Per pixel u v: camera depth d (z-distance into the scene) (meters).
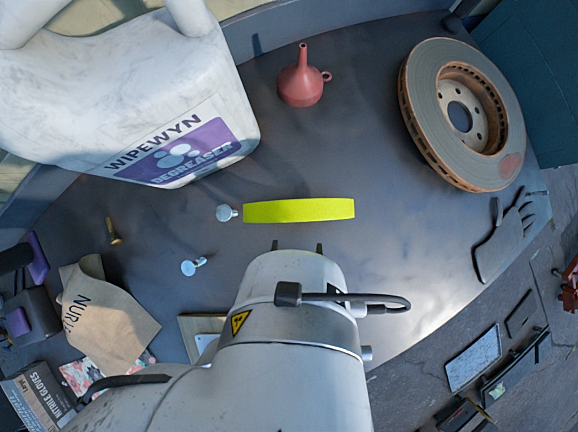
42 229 0.286
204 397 0.054
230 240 0.295
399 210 0.300
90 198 0.290
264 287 0.112
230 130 0.197
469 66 0.257
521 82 0.353
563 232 1.227
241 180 0.296
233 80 0.144
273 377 0.058
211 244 0.294
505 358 1.201
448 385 1.187
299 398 0.052
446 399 1.186
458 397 1.141
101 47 0.095
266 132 0.298
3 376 0.809
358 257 0.298
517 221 0.298
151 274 0.292
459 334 1.192
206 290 0.293
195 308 0.293
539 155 0.398
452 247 0.302
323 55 0.301
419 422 1.179
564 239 1.228
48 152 0.087
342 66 0.301
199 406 0.050
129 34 0.102
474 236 0.303
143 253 0.292
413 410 1.179
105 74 0.096
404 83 0.256
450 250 0.302
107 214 0.291
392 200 0.300
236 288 0.294
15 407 0.193
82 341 0.247
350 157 0.300
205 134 0.177
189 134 0.163
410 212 0.301
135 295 0.291
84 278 0.228
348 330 0.085
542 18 0.221
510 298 1.205
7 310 0.232
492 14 0.315
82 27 0.116
